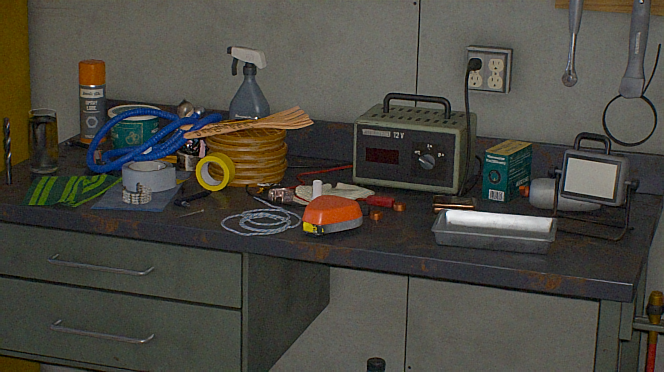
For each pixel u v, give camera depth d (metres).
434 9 3.208
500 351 3.375
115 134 3.358
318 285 3.344
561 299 3.293
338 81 3.325
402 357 3.460
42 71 3.565
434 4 3.205
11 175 3.096
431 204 3.031
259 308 2.954
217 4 3.370
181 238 2.856
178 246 2.892
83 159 3.310
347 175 3.232
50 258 2.952
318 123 3.346
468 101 3.061
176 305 2.929
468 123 3.064
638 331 3.194
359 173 3.107
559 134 3.193
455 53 3.219
